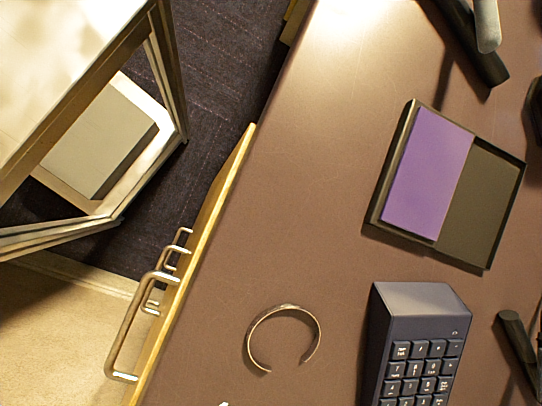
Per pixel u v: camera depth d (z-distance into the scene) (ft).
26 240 1.400
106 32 0.908
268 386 0.657
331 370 0.692
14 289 2.263
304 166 0.631
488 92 0.729
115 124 2.443
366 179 0.669
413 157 0.648
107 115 2.423
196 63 3.325
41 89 0.881
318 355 0.680
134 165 2.810
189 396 0.615
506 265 0.794
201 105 3.379
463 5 0.634
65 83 0.895
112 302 2.739
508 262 0.795
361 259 0.685
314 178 0.639
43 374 1.586
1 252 1.254
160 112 2.824
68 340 1.947
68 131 2.366
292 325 0.658
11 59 0.857
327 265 0.665
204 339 0.612
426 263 0.730
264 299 0.636
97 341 2.068
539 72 0.762
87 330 2.145
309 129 0.626
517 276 0.807
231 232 0.606
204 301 0.605
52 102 0.891
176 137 2.913
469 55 0.691
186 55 3.292
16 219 3.042
